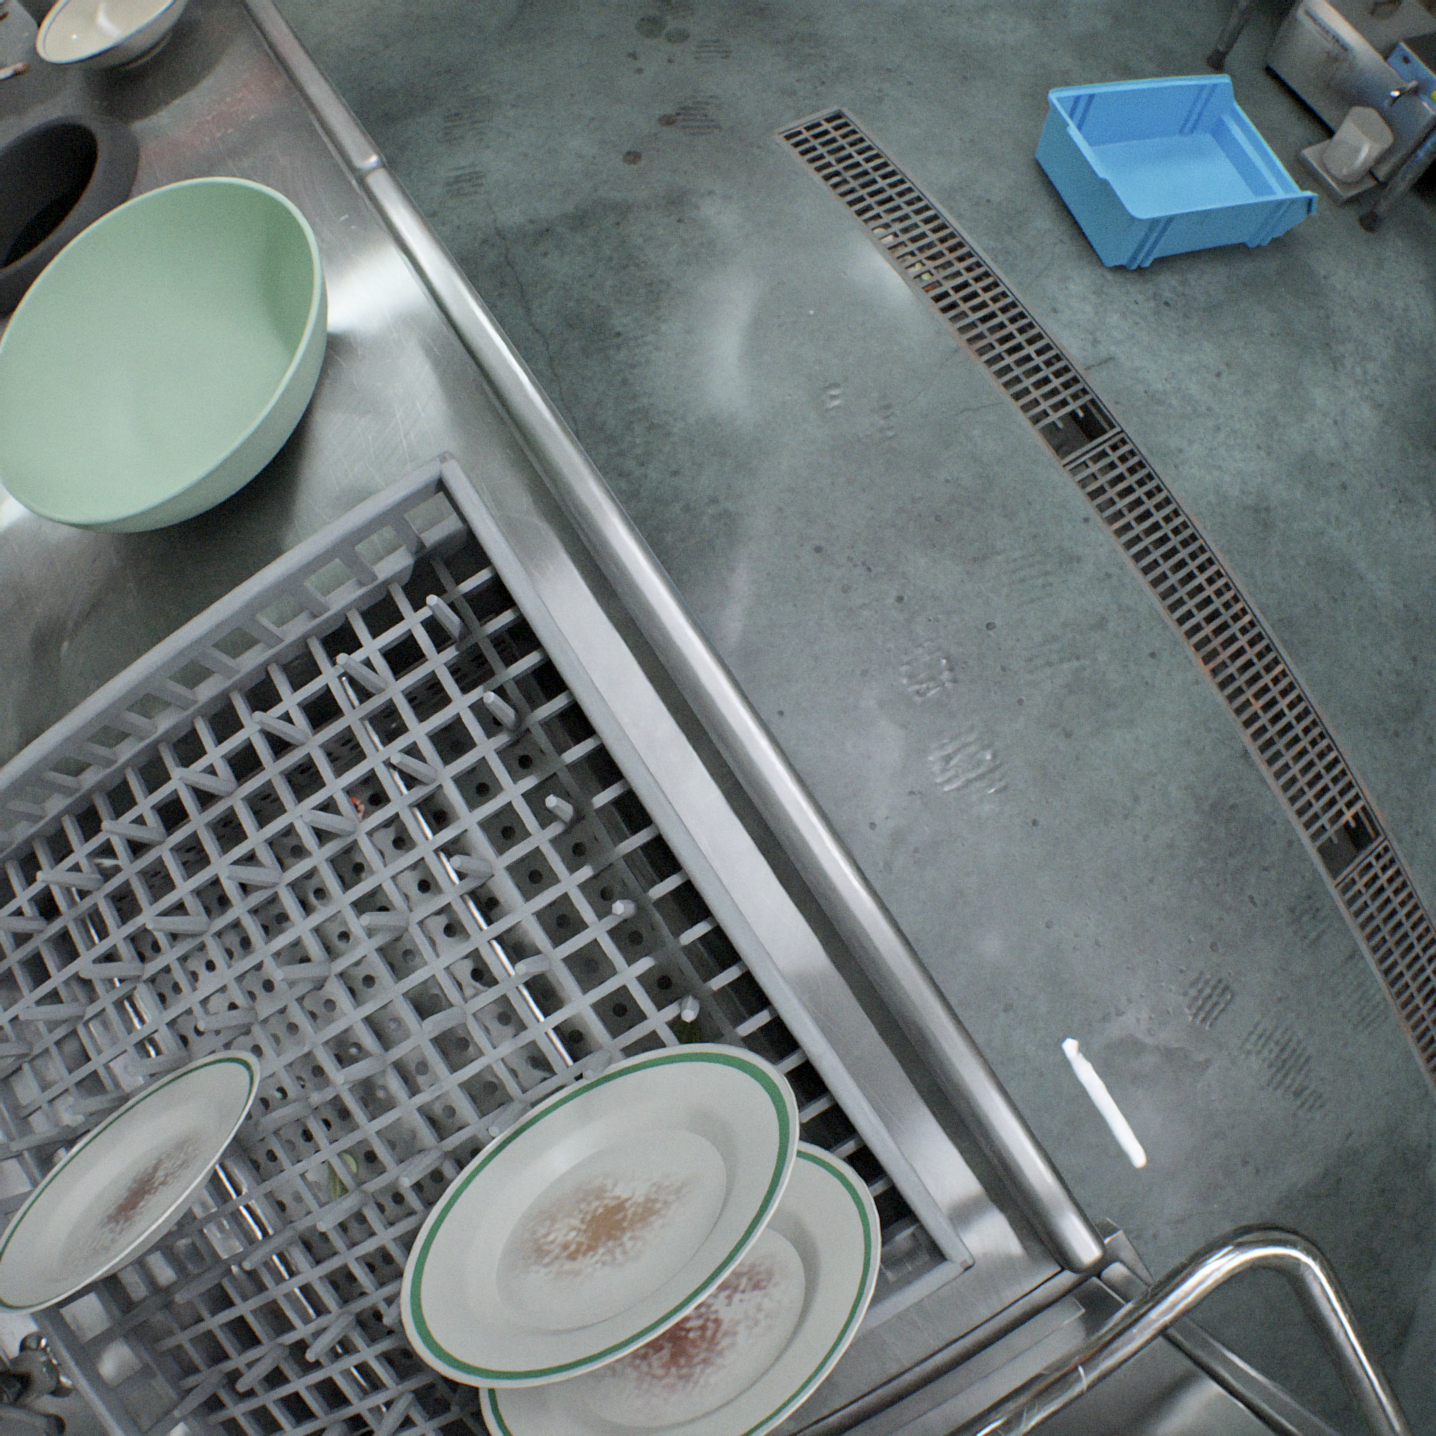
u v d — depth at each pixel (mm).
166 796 584
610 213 1649
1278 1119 1387
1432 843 1464
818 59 1726
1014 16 1767
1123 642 1519
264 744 590
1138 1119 1390
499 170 1669
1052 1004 1422
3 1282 389
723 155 1675
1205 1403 358
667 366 1593
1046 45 1751
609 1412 407
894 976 548
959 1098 540
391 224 634
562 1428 395
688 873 494
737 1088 484
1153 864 1459
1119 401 1593
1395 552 1556
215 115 697
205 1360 520
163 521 544
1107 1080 1401
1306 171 1712
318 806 588
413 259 628
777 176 1667
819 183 1664
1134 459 1576
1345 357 1626
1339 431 1596
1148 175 1685
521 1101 554
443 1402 597
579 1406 414
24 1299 362
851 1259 416
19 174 697
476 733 591
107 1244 415
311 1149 749
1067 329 1616
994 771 1482
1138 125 1648
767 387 1587
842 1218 444
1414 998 1422
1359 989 1422
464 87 1711
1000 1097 537
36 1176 524
